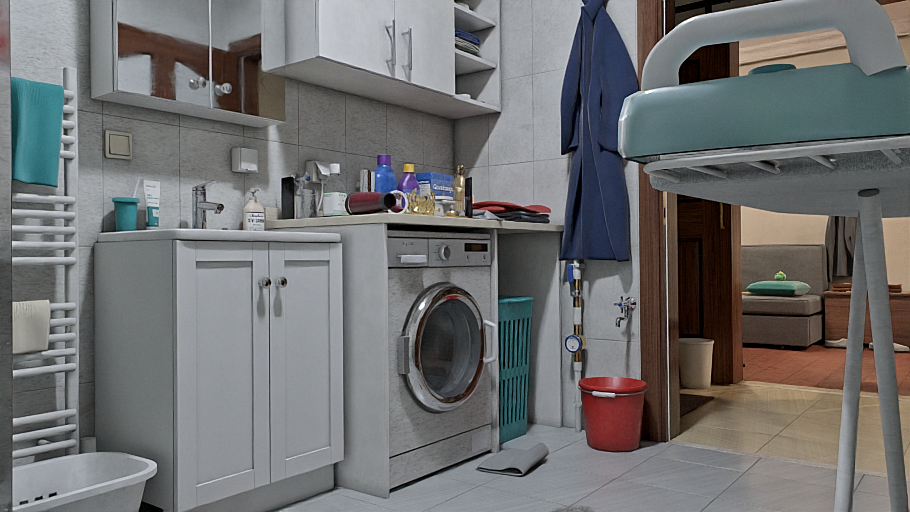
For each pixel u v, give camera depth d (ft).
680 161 2.036
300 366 7.084
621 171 9.556
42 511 5.039
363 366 7.445
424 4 9.336
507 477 7.924
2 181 3.881
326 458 7.314
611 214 9.527
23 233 6.092
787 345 19.400
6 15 3.909
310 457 7.143
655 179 2.533
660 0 9.399
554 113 10.368
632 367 9.634
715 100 2.055
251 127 8.343
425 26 9.347
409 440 7.644
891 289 18.632
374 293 7.348
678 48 2.227
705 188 2.550
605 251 9.669
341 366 7.495
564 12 10.270
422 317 7.613
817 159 1.943
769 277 20.744
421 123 10.849
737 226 13.844
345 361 7.610
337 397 7.445
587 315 10.044
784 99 1.961
